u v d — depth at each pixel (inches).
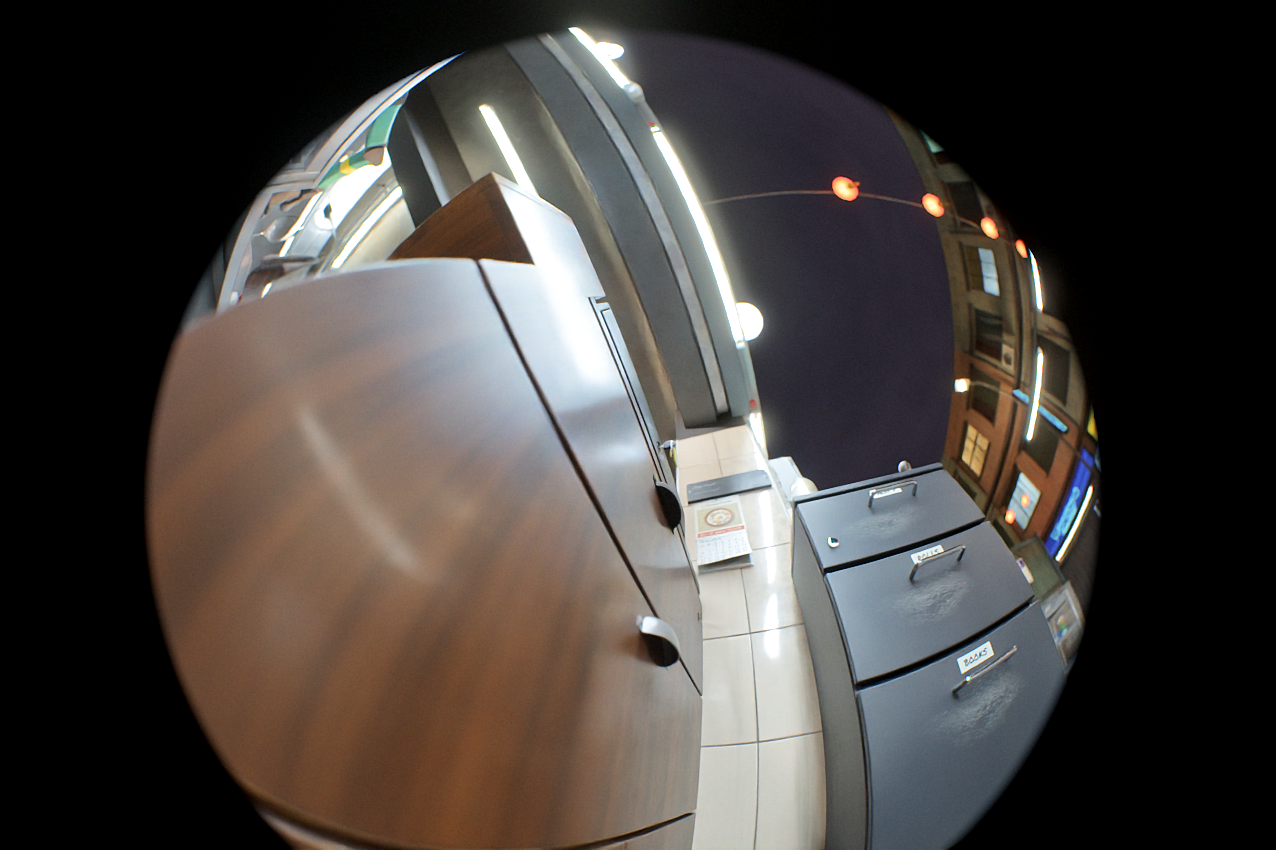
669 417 81.93
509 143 28.59
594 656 7.26
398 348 3.41
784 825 10.46
